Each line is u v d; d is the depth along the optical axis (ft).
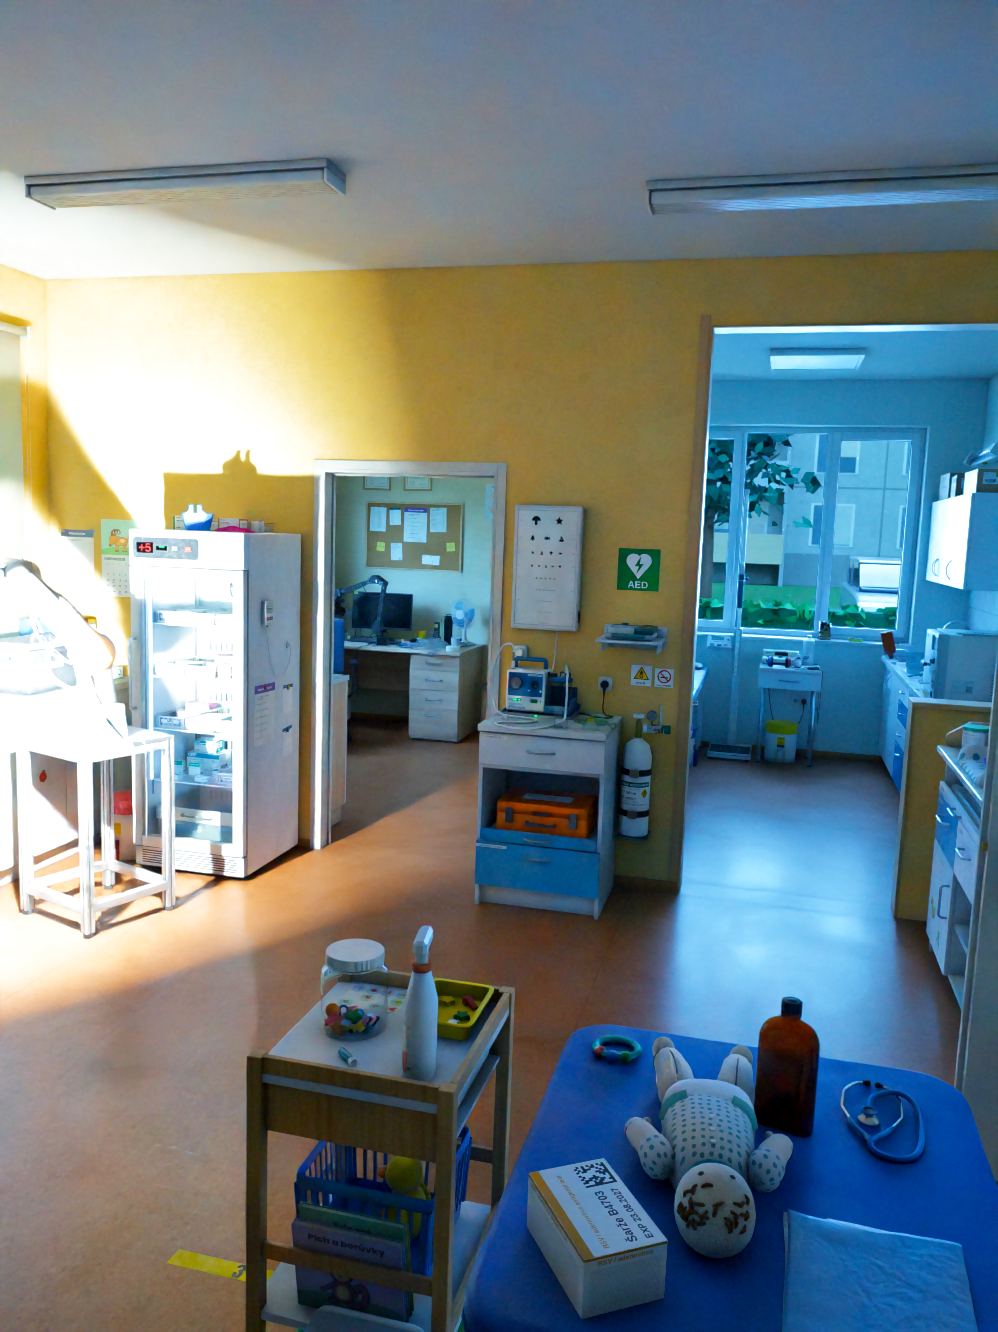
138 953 13.620
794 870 18.024
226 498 17.967
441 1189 5.552
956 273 14.650
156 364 18.010
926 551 26.437
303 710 18.064
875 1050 11.704
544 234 14.534
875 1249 4.492
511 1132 9.857
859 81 9.375
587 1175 4.535
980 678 18.319
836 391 26.539
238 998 12.434
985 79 9.243
